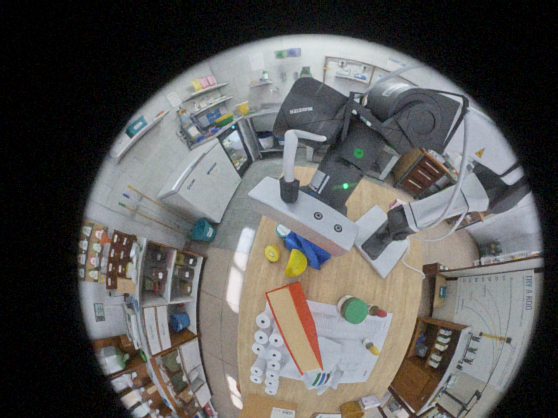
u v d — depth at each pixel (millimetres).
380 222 365
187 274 921
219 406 766
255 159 1422
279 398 275
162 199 473
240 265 1193
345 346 320
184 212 848
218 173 843
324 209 76
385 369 305
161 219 595
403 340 324
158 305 450
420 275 362
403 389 697
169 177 436
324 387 239
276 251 309
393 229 237
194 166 498
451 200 51
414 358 927
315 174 111
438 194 115
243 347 307
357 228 79
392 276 357
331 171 96
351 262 358
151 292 493
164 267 641
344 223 77
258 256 350
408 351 1058
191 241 1204
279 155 1456
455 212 90
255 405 212
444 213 69
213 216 1060
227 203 1228
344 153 78
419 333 1039
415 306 344
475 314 390
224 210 1221
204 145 495
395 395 728
